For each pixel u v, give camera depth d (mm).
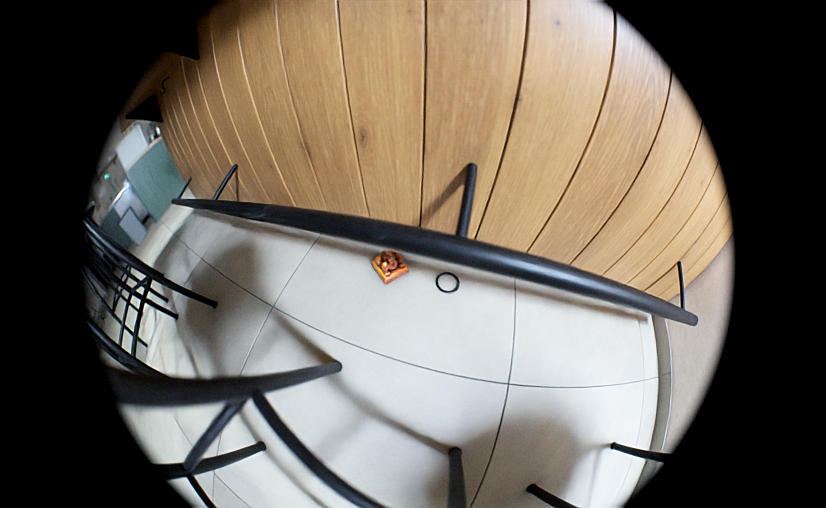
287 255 518
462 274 471
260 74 176
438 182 322
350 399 302
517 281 453
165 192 931
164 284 218
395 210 409
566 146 185
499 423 261
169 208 1033
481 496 158
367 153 310
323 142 306
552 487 124
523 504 116
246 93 208
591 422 203
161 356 243
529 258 203
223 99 208
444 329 389
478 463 212
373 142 288
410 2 82
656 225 162
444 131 243
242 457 125
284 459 198
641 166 125
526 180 259
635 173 140
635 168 134
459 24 102
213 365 296
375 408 293
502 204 313
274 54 144
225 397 72
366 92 214
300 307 419
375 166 329
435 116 227
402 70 177
